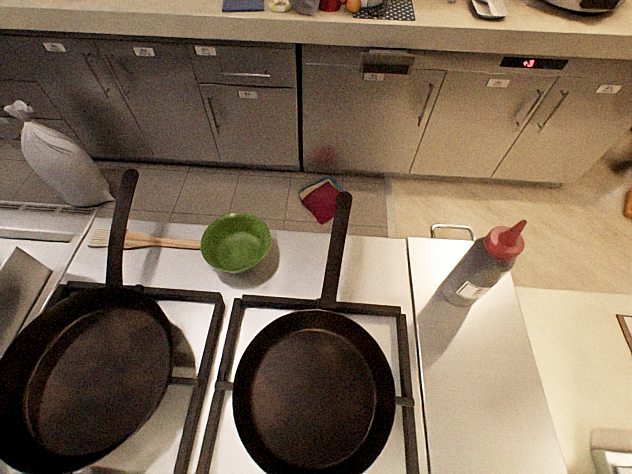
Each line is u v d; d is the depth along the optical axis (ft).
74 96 5.089
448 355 1.652
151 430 1.466
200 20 3.945
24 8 3.989
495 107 4.685
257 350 1.478
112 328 1.590
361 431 1.363
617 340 1.896
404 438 1.443
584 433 1.641
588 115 4.675
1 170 6.306
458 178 6.181
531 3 4.135
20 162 6.427
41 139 4.780
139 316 1.623
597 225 5.710
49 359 1.509
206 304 1.790
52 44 4.422
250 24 3.939
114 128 5.563
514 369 1.618
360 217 5.763
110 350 1.533
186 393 1.549
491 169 5.666
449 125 4.994
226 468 1.392
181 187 6.108
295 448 1.329
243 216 1.907
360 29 3.889
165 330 1.578
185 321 1.738
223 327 1.722
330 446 1.334
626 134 7.027
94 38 4.354
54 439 1.339
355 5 3.828
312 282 1.867
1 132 5.845
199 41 4.236
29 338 1.470
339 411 1.403
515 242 1.366
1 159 6.467
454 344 1.682
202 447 1.372
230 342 1.609
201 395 1.492
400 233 5.585
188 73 4.619
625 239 5.555
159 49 4.365
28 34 4.335
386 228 5.639
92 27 4.114
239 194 6.027
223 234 1.933
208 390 1.556
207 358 1.567
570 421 1.670
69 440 1.338
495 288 1.854
